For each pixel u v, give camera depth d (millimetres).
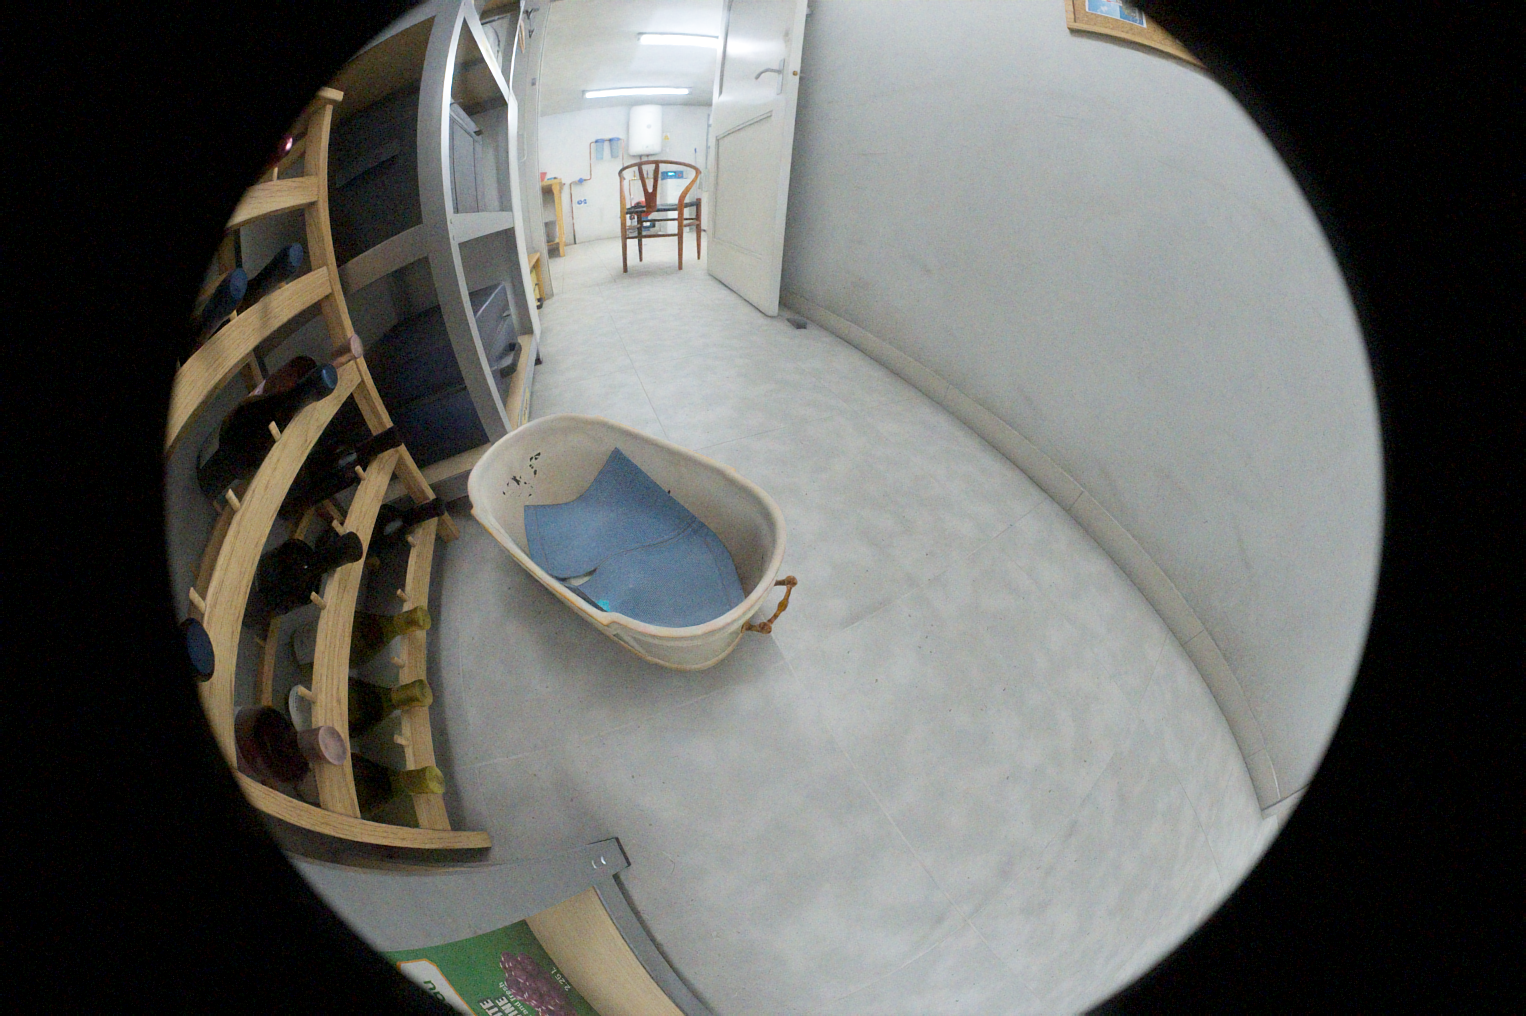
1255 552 255
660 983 90
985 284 697
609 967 93
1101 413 555
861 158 811
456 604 431
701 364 1017
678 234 1859
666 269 2069
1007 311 677
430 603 420
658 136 3002
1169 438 424
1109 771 288
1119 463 544
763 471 702
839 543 592
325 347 311
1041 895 175
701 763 343
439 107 119
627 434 471
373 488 286
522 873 102
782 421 829
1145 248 327
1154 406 439
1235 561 303
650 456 474
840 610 505
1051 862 211
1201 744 245
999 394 782
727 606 471
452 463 502
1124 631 464
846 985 127
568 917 126
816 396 924
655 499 515
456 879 55
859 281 1068
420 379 398
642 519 528
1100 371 528
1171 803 193
